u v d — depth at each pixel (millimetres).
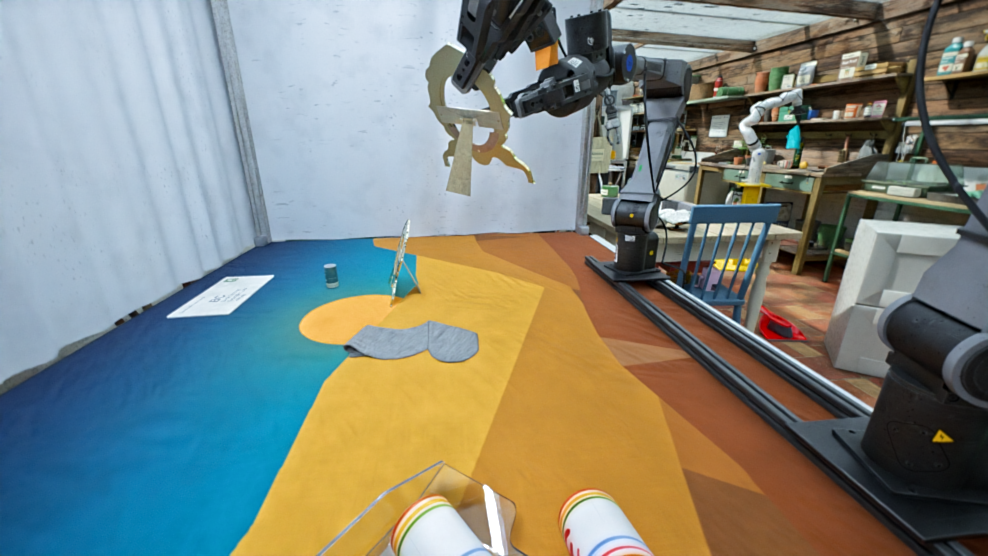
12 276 552
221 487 376
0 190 555
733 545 317
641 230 830
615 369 557
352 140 1223
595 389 514
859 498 349
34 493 372
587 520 281
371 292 848
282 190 1257
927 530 299
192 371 565
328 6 1103
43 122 608
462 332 645
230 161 1147
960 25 2857
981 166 2777
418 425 453
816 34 3911
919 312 331
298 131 1200
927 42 291
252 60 1134
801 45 4111
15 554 317
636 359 581
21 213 580
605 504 294
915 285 1904
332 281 866
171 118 894
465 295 825
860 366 2100
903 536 316
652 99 855
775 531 327
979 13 2754
